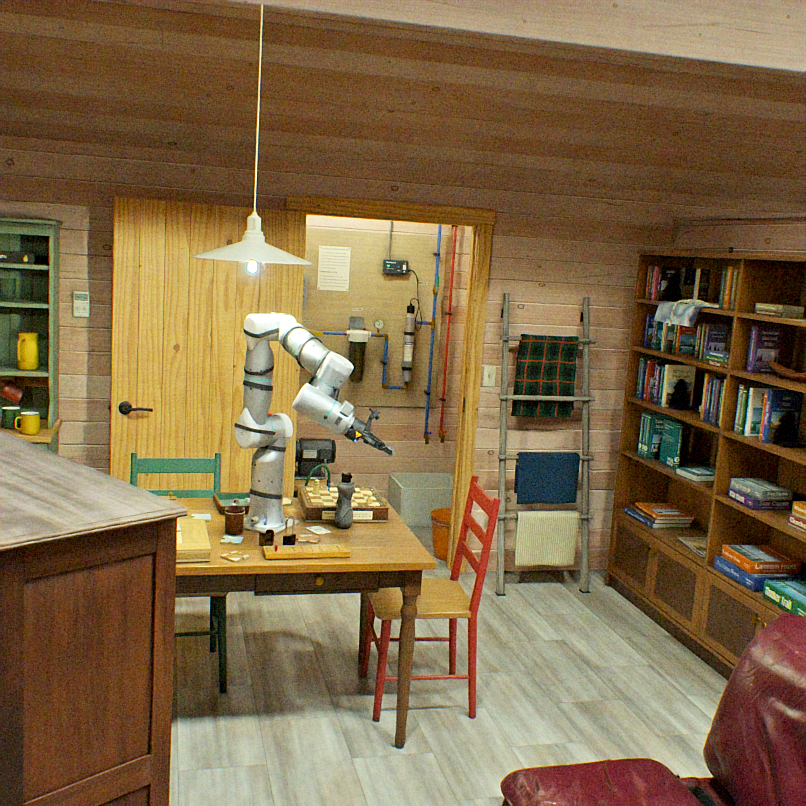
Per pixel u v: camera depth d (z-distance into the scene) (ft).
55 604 6.158
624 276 17.565
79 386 15.566
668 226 17.606
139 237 14.590
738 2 12.103
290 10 10.928
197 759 10.906
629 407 17.058
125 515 6.347
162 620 6.766
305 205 15.886
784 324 14.004
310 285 20.461
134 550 6.504
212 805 10.049
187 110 14.356
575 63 13.906
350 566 10.677
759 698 7.655
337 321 20.737
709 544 14.342
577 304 17.439
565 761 11.379
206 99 14.142
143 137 14.915
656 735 12.152
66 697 6.324
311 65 13.580
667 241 17.653
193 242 14.955
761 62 12.320
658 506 16.832
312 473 19.255
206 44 13.046
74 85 13.671
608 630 15.488
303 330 10.979
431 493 20.429
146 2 12.255
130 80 13.643
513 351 17.291
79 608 6.290
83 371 15.541
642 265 16.644
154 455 15.257
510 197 16.780
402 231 20.807
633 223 17.436
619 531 17.132
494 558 17.911
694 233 16.932
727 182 17.271
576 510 18.163
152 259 14.713
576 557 18.329
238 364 15.633
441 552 18.404
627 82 14.395
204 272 15.116
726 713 7.919
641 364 16.814
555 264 17.199
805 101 15.137
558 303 17.345
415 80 14.033
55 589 6.141
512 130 15.353
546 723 12.271
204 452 15.628
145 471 13.101
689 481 14.966
